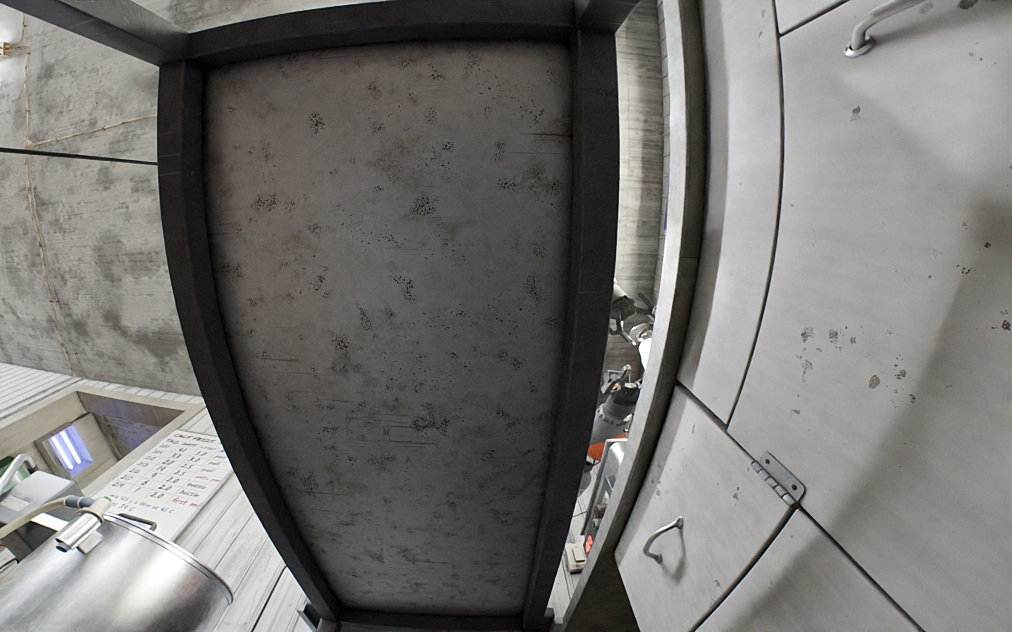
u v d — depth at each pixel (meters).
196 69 0.284
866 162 0.174
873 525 0.143
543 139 0.323
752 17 0.245
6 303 1.912
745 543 0.252
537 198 0.338
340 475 0.432
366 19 0.260
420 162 0.329
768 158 0.272
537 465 0.422
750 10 0.245
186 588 0.487
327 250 0.352
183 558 0.529
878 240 0.172
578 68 0.277
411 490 0.436
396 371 0.386
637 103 1.592
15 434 1.377
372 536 0.469
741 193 0.317
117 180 1.682
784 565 0.200
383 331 0.374
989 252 0.105
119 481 1.170
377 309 0.368
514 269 0.356
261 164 0.328
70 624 0.303
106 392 1.914
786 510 0.219
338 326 0.373
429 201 0.339
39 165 1.634
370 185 0.335
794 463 0.225
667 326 0.428
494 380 0.388
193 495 1.196
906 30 0.122
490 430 0.407
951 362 0.122
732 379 0.328
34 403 1.624
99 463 2.103
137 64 1.492
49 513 0.540
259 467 0.408
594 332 0.335
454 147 0.326
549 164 0.329
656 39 1.493
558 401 0.392
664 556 0.383
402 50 0.299
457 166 0.330
